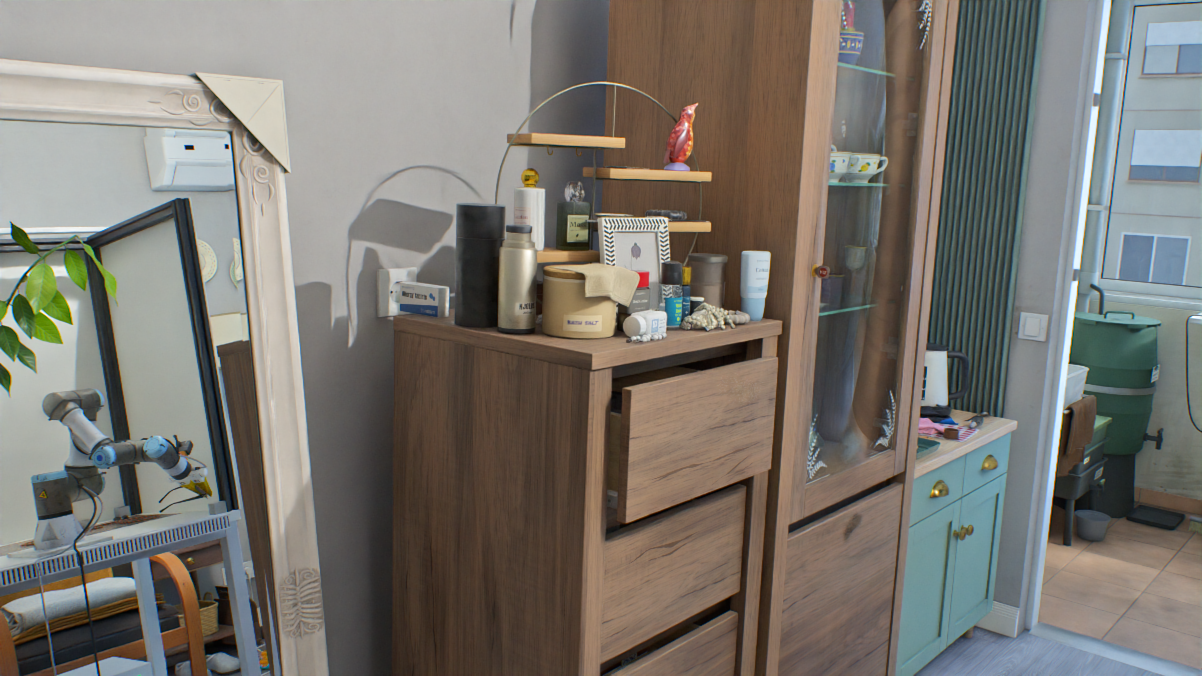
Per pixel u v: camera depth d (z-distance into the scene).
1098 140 4.907
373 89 1.781
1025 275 3.355
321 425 1.796
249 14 1.588
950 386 3.531
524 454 1.529
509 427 1.543
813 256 1.836
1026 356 3.380
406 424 1.699
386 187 1.831
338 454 1.833
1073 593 3.888
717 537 1.770
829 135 1.819
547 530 1.515
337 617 1.882
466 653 1.663
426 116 1.877
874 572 2.237
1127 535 4.556
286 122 1.662
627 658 1.776
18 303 0.989
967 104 3.382
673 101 1.910
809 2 1.714
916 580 2.919
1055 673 3.249
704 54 1.856
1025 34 3.248
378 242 1.835
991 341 3.411
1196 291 4.860
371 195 1.809
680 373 1.859
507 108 2.027
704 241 1.899
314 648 1.659
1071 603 3.795
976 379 3.467
